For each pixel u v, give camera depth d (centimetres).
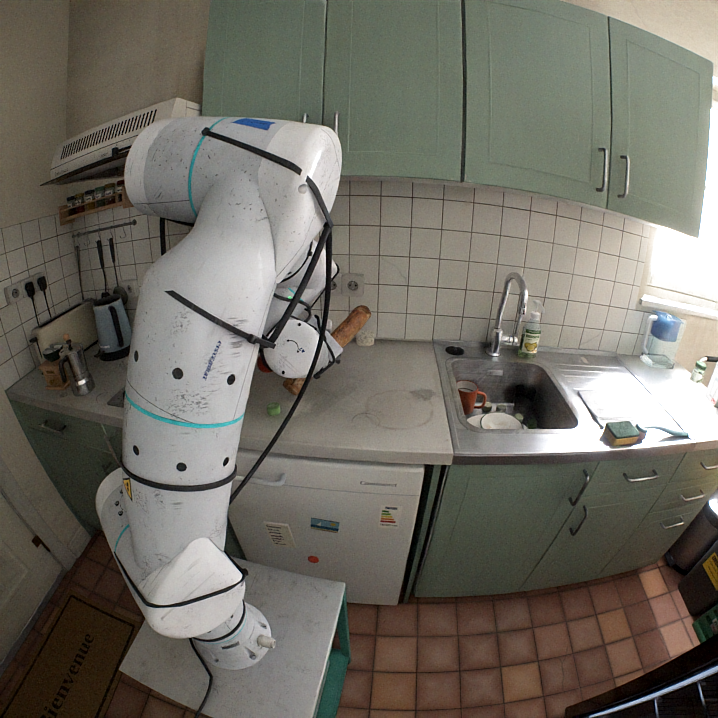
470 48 56.2
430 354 117.2
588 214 99.2
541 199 99.5
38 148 80.2
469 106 63.8
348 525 89.4
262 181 21.0
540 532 90.4
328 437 78.7
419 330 125.3
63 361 77.8
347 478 80.5
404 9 52.4
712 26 50.6
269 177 20.8
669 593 96.8
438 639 103.4
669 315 103.5
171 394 21.1
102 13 66.3
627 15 58.7
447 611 114.8
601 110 58.2
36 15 51.9
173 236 114.4
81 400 84.7
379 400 92.5
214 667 42.6
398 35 56.3
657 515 87.8
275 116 67.9
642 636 83.5
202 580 24.7
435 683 86.2
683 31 55.4
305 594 60.5
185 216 24.8
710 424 75.8
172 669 39.9
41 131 78.3
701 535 96.3
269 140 20.4
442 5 50.8
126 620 93.0
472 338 124.9
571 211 99.8
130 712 59.9
